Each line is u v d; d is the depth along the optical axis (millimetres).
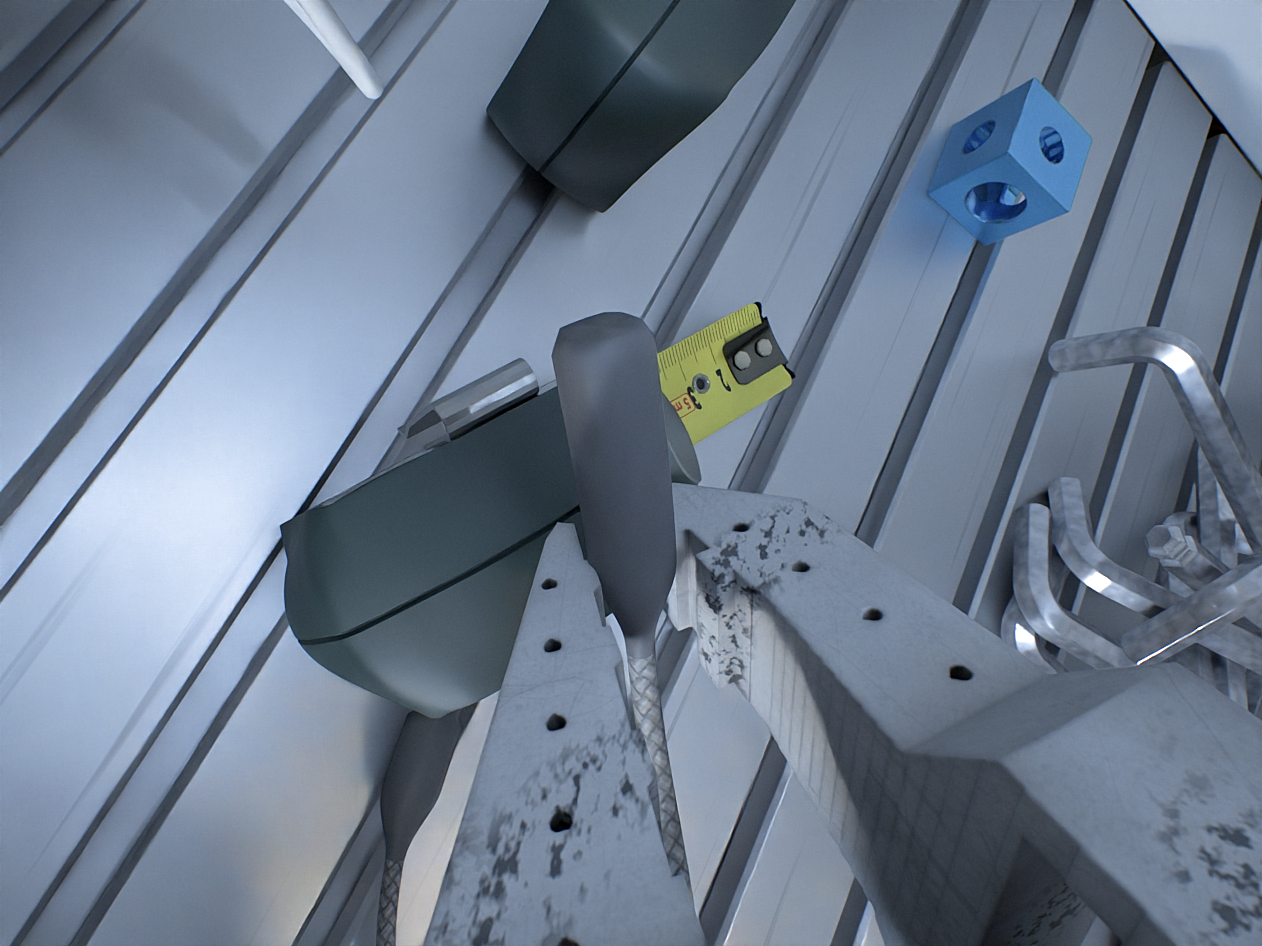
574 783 65
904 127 272
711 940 204
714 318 216
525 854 60
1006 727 58
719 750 206
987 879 56
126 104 157
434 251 182
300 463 166
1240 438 257
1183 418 311
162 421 155
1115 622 282
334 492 180
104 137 155
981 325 263
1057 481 267
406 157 181
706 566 87
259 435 163
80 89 154
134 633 151
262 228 178
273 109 169
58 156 151
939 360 261
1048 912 64
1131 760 50
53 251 150
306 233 170
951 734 62
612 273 203
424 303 180
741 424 217
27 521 154
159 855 150
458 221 185
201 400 159
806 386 230
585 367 73
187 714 164
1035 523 252
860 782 72
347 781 165
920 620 76
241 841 156
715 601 88
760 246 225
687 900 55
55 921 151
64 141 152
